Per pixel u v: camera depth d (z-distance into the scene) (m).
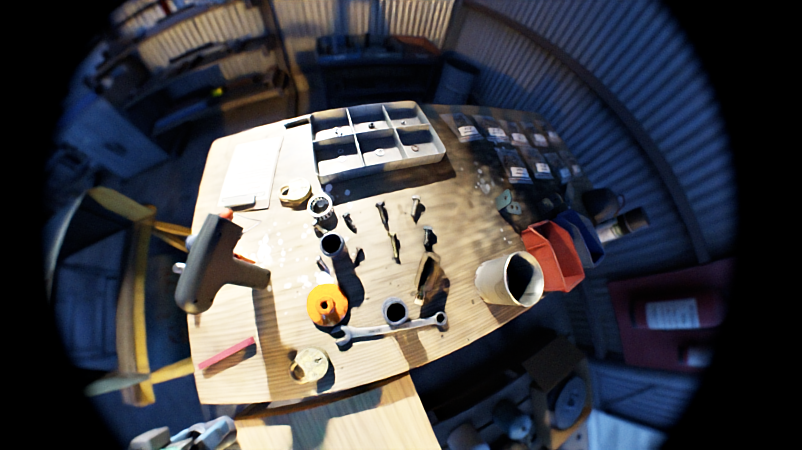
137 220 0.396
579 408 0.525
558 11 0.597
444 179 0.435
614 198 0.397
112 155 0.760
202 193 0.342
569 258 0.339
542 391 0.600
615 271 0.765
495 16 0.981
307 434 0.222
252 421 0.211
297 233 0.340
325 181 0.374
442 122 0.529
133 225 0.386
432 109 0.552
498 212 0.420
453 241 0.374
